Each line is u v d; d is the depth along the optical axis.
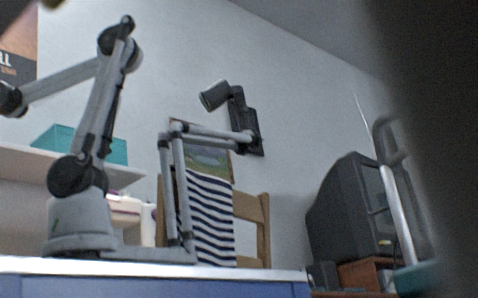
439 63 0.082
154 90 2.456
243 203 1.411
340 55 3.908
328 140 3.372
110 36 0.979
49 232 0.883
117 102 0.977
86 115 0.959
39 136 1.833
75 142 0.944
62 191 0.906
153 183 2.234
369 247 2.305
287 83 3.297
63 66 2.147
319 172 3.154
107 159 1.865
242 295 0.765
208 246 1.222
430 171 0.082
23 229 1.768
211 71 2.810
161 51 2.596
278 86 3.211
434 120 0.081
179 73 2.625
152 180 2.237
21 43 2.048
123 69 0.985
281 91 3.212
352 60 3.993
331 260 2.489
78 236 0.850
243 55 3.079
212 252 1.227
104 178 0.958
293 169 2.981
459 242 0.077
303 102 3.341
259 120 2.938
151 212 1.731
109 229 0.903
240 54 3.062
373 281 2.227
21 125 1.913
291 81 3.339
